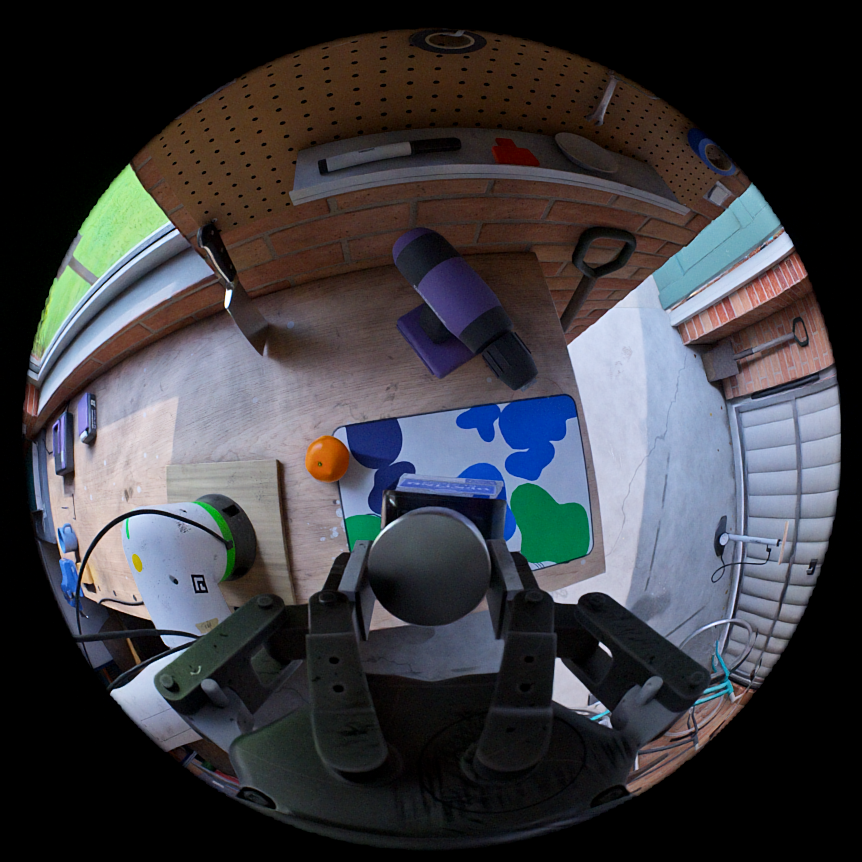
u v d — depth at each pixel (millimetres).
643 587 1458
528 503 580
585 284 692
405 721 53
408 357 593
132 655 850
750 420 1418
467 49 104
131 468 545
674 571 1473
